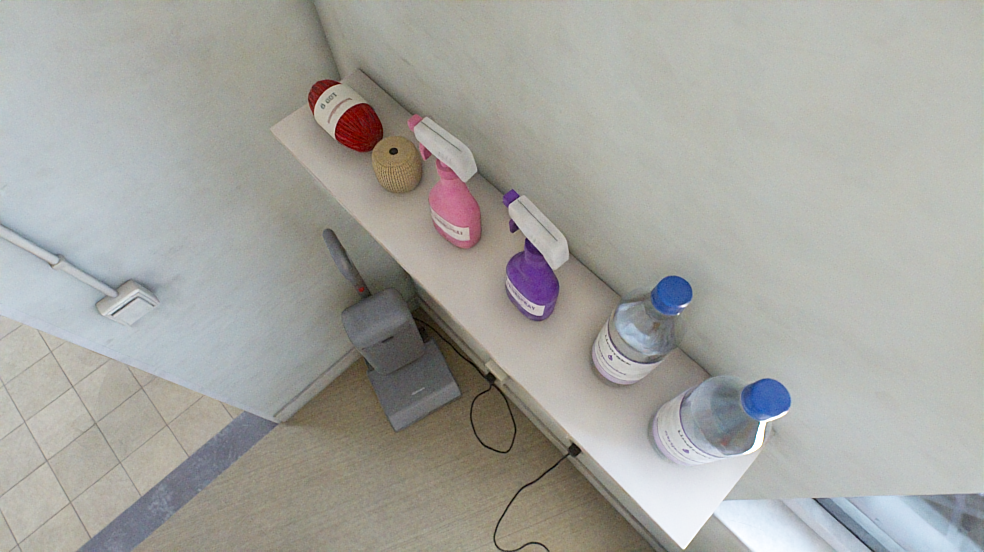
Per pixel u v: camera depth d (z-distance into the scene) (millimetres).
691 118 455
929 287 390
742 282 550
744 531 1026
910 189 353
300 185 1233
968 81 289
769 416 455
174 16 783
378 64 898
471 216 742
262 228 1240
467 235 775
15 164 764
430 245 822
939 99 305
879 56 314
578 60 515
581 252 787
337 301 1749
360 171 882
